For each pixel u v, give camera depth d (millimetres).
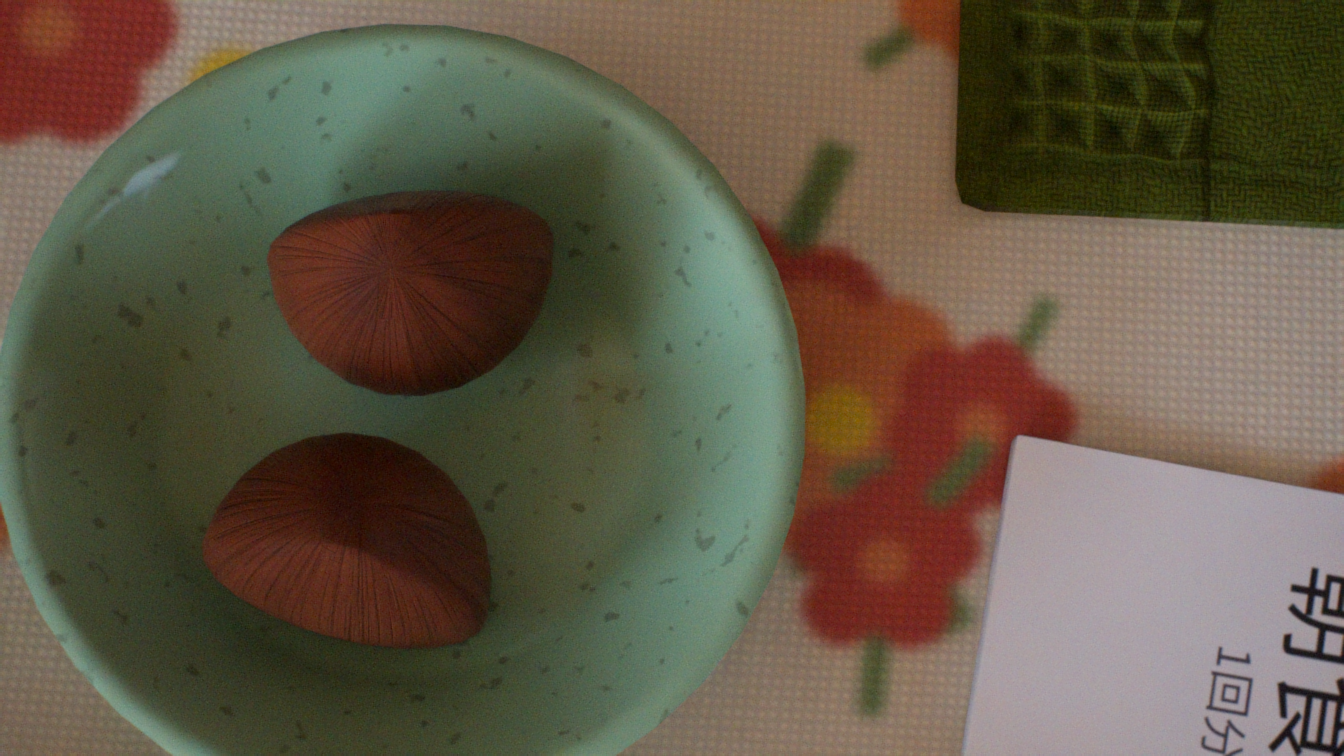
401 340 433
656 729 451
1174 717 449
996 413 461
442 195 433
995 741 448
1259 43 471
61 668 451
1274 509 456
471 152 454
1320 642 452
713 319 446
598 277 455
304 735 433
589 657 439
